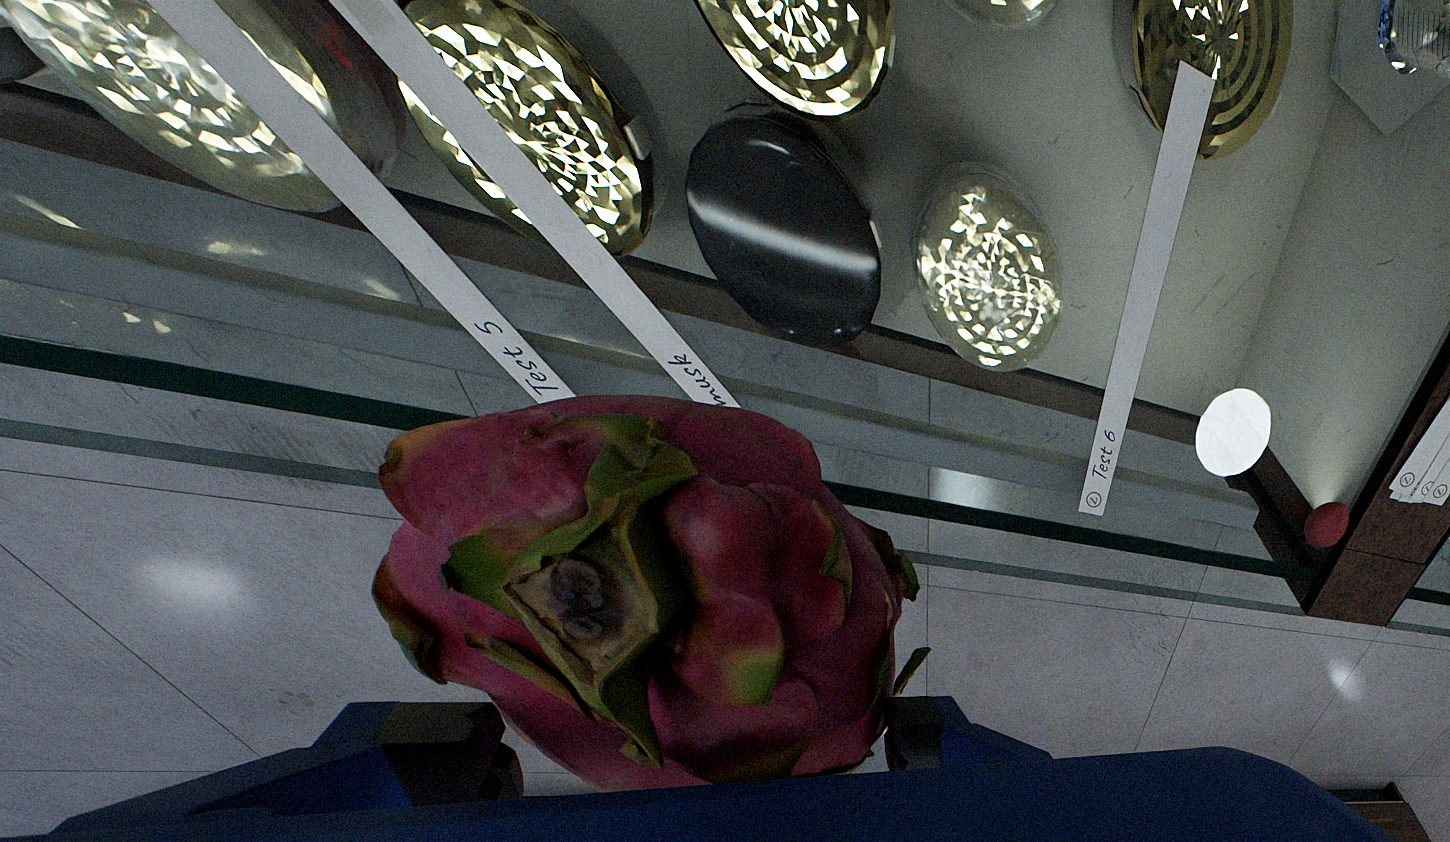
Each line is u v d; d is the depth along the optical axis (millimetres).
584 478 69
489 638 73
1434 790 2590
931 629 1312
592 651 66
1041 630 1390
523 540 67
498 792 96
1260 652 1636
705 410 89
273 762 76
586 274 196
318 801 77
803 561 90
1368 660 1782
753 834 73
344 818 62
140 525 847
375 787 84
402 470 75
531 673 78
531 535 67
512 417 76
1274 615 1542
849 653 106
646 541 70
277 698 1076
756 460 88
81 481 798
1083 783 102
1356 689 1879
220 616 956
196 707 1053
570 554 62
